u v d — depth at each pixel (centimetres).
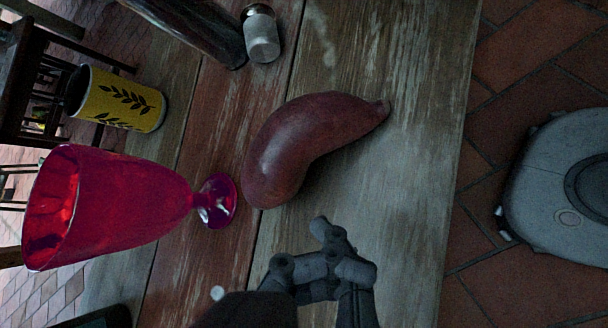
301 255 10.5
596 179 55.2
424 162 21.7
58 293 255.1
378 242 22.5
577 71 85.3
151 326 36.5
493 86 96.0
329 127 20.7
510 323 82.7
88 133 294.5
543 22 92.2
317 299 10.7
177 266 36.0
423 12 24.0
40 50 203.1
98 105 35.9
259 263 28.7
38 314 267.4
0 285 339.7
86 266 237.7
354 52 27.2
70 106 38.4
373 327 8.3
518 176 68.9
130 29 285.2
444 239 20.0
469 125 97.8
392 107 24.0
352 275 9.8
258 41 29.3
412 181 21.9
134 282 40.6
